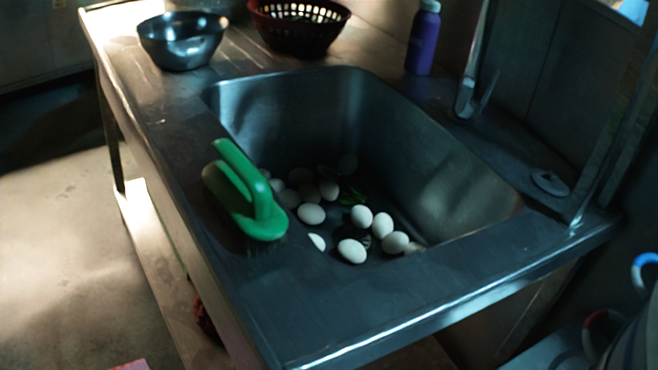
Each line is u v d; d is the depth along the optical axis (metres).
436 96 0.899
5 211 1.878
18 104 2.510
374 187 1.084
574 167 0.782
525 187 0.712
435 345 1.324
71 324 1.522
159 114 0.791
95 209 1.895
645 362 0.285
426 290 0.556
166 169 0.673
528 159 0.772
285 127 1.025
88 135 2.262
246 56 0.968
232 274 0.559
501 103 0.901
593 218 0.676
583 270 0.831
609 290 0.778
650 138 0.599
